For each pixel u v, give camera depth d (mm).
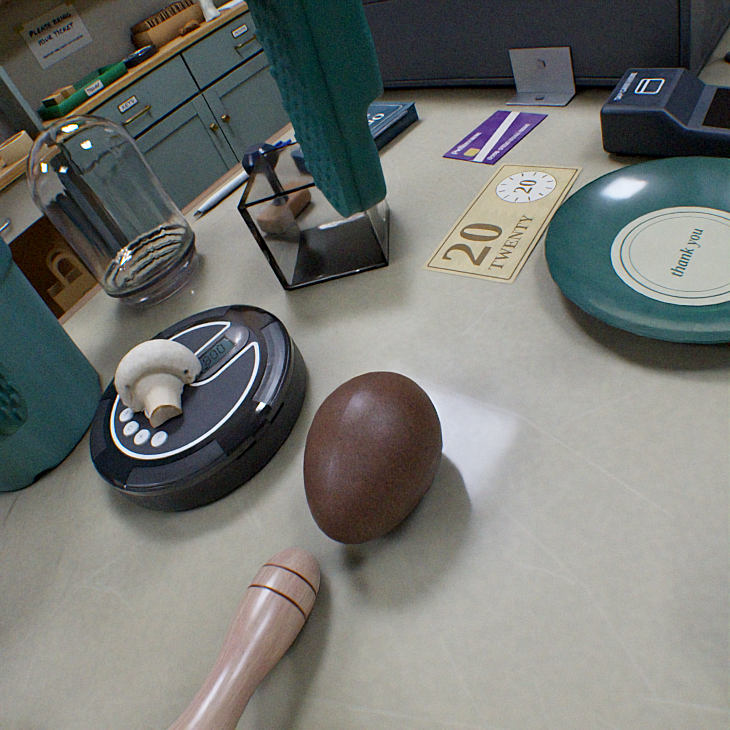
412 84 573
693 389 238
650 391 246
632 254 302
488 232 366
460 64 516
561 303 303
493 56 487
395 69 571
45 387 339
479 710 183
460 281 344
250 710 209
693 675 166
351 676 207
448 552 230
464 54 505
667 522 204
